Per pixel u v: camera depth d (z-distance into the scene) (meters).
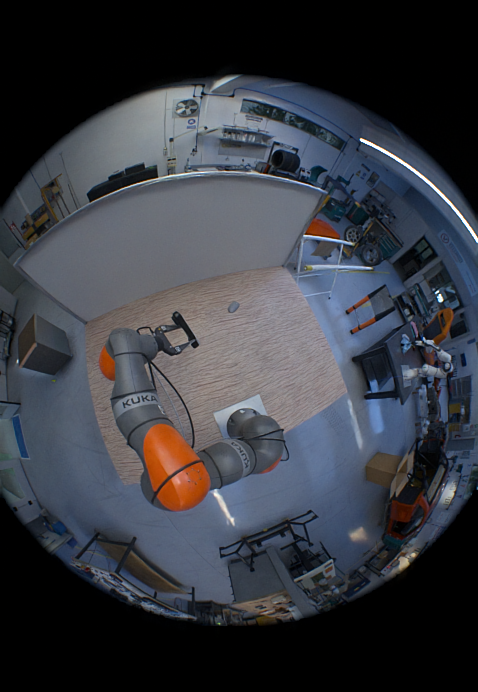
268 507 1.363
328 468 1.599
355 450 1.715
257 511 1.332
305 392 1.060
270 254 1.157
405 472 1.075
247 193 0.578
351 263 2.906
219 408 0.949
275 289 1.262
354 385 1.992
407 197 1.986
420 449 1.471
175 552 0.906
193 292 1.138
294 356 1.121
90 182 1.035
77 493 0.886
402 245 2.925
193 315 1.087
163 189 0.418
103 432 0.762
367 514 1.335
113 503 1.030
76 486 0.931
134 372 0.342
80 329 1.581
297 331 1.183
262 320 1.159
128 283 0.863
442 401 2.654
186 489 0.198
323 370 1.131
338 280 2.564
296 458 1.600
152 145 1.005
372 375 1.941
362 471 1.623
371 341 2.303
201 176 0.411
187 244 0.803
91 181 1.030
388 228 3.104
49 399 1.203
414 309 2.353
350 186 2.684
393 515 0.824
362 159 1.360
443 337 0.968
